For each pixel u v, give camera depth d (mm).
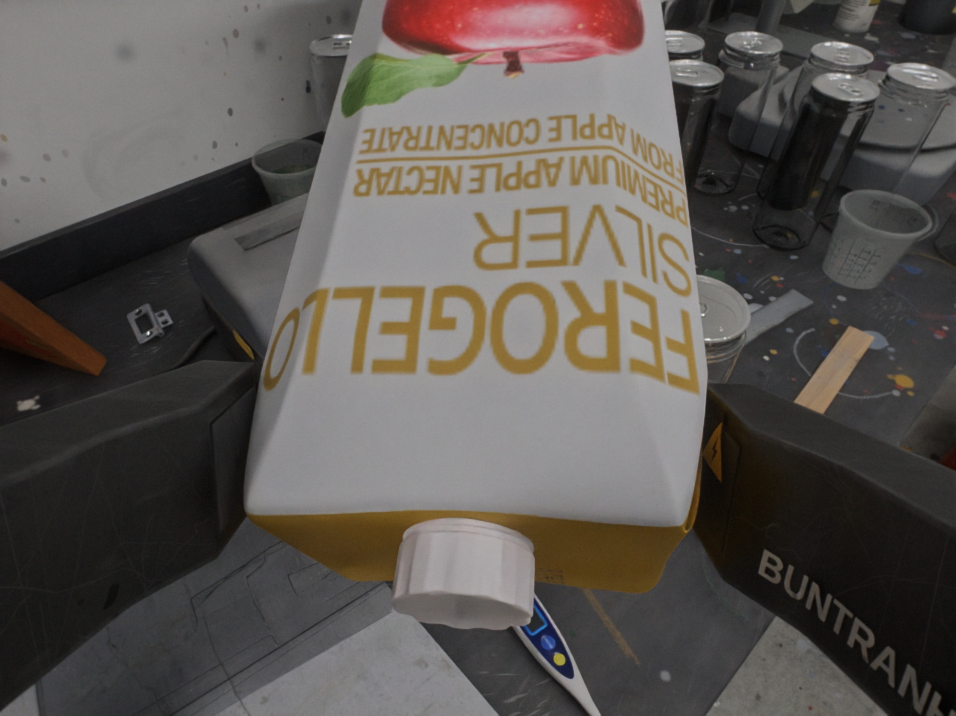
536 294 93
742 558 90
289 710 375
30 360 578
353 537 96
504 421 86
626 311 90
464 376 90
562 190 102
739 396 99
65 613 73
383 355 92
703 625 415
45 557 70
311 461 88
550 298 92
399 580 87
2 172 566
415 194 107
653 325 92
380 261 100
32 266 613
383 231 103
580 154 106
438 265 99
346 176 112
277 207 514
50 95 560
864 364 582
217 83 656
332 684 385
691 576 438
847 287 661
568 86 115
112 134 612
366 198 108
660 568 101
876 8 1165
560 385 86
